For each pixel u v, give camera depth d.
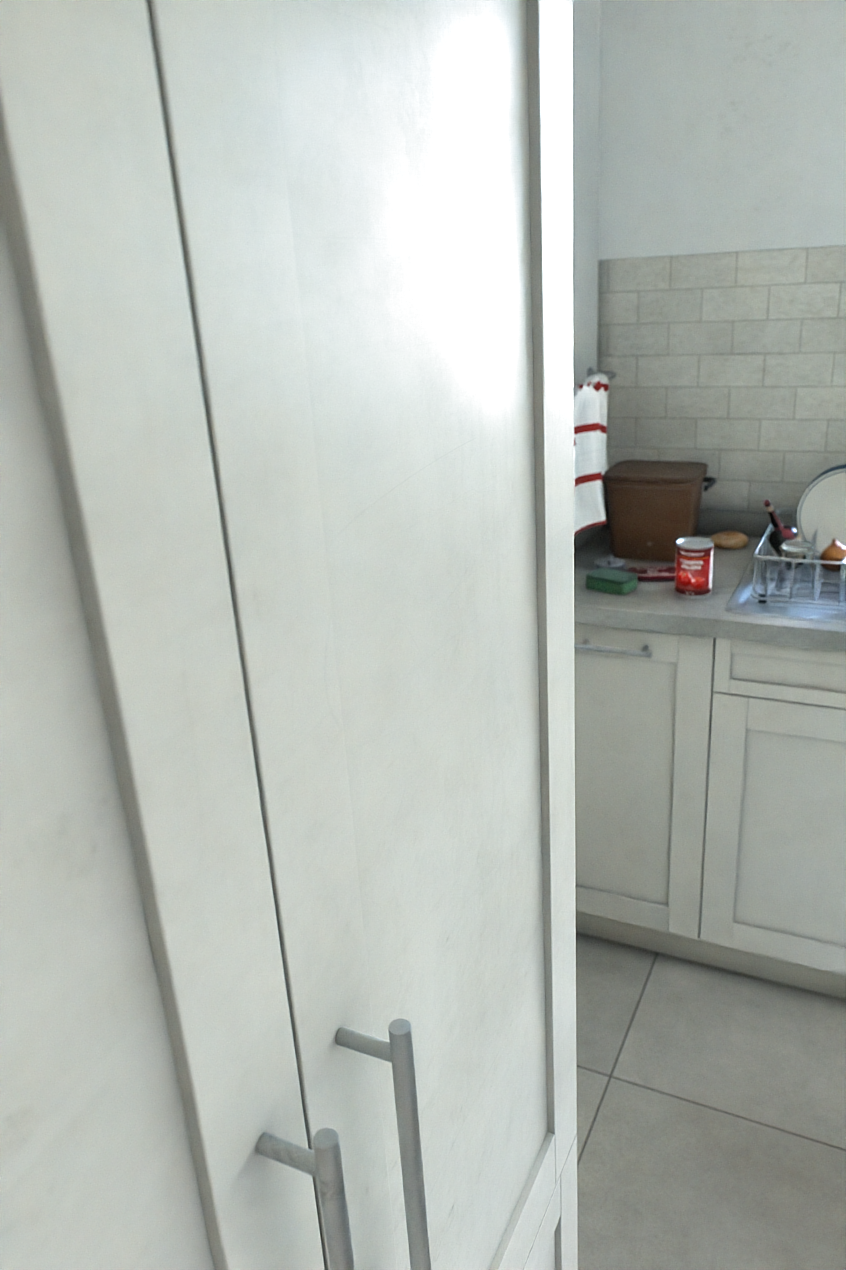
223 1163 0.435
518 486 0.696
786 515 2.349
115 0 0.307
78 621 0.331
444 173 0.539
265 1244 0.476
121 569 0.336
